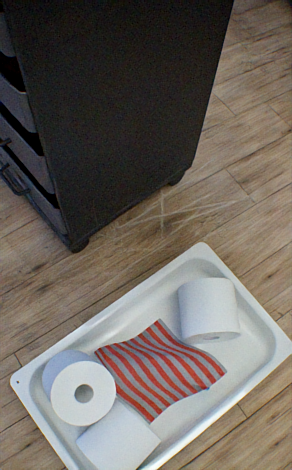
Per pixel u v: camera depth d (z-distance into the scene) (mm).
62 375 669
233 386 811
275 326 812
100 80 493
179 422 792
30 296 882
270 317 819
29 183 752
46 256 919
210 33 560
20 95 447
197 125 787
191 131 791
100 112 548
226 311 759
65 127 523
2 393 803
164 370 755
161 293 889
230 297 779
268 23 1280
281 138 1078
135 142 680
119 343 816
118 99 551
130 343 827
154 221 962
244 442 787
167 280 879
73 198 688
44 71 418
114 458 653
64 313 872
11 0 322
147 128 669
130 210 971
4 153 775
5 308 870
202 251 867
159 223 961
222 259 934
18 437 774
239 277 920
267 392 827
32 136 702
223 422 801
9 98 485
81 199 710
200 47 574
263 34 1253
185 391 772
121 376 753
